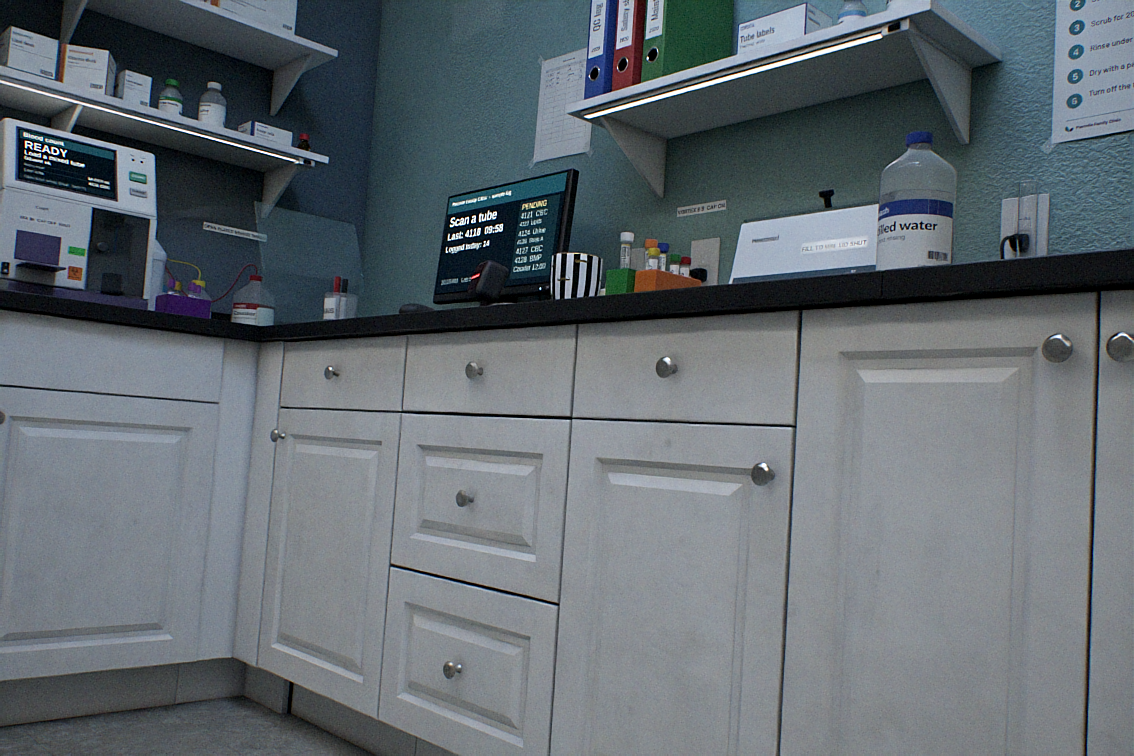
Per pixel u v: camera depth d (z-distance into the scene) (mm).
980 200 1788
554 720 1565
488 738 1674
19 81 2363
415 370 1932
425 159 3087
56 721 2152
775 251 1666
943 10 1630
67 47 2521
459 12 3029
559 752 1550
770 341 1337
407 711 1845
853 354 1248
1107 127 1640
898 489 1185
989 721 1083
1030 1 1757
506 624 1669
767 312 1346
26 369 2041
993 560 1096
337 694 2022
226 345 2358
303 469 2210
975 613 1105
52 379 2075
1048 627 1047
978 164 1797
